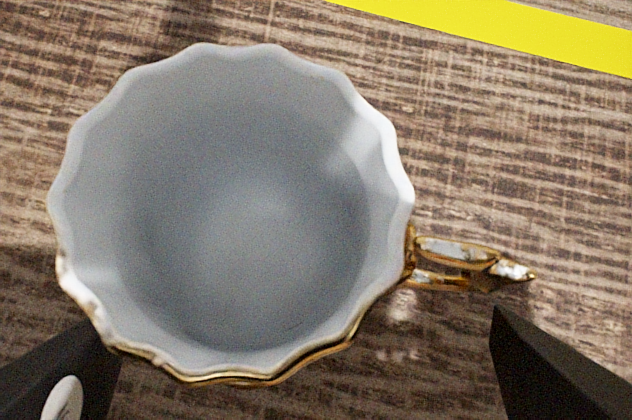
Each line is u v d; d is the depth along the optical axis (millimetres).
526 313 168
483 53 191
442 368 164
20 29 191
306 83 109
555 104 186
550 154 181
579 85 188
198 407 161
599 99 186
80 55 189
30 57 189
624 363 165
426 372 164
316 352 92
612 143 182
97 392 110
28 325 167
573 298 170
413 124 184
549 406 99
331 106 110
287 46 191
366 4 195
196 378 91
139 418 160
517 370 110
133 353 92
